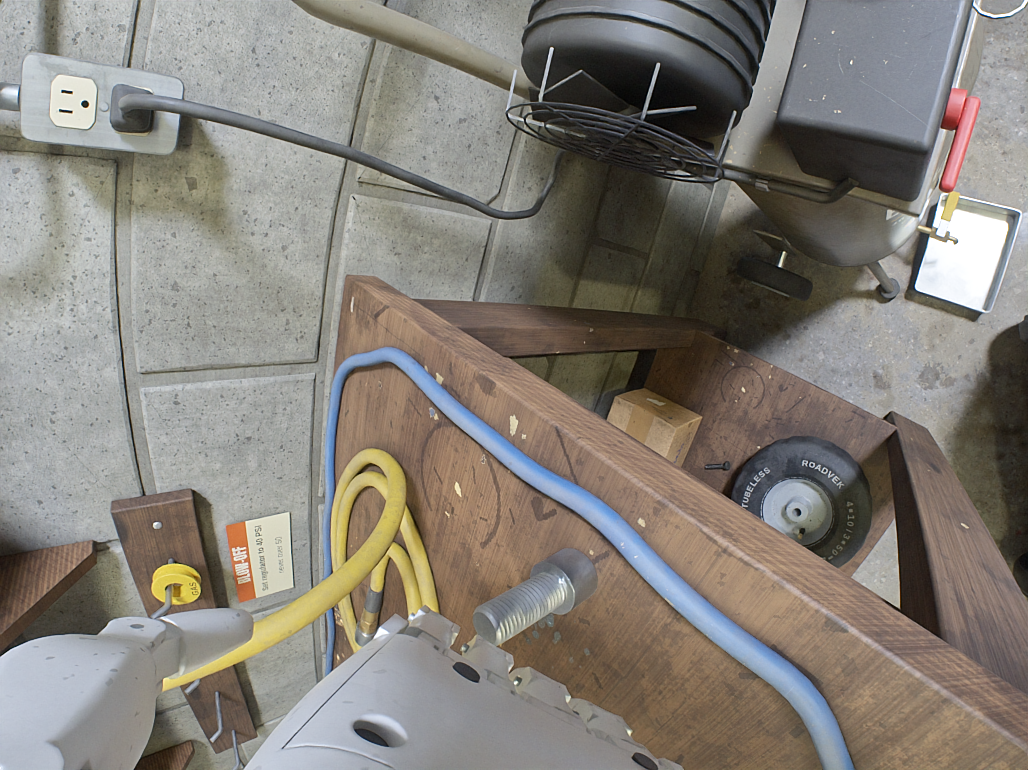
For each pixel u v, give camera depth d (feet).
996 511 1.805
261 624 0.502
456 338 0.994
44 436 0.884
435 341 0.958
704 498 0.600
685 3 0.522
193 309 1.090
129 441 1.085
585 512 0.632
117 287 0.921
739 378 2.503
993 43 1.531
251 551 1.573
